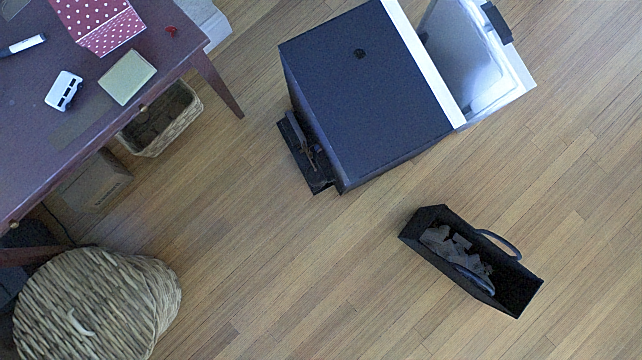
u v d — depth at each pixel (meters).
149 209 1.617
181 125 1.586
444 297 1.590
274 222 1.616
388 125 1.083
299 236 1.611
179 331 1.565
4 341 1.242
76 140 0.918
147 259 1.493
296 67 1.099
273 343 1.563
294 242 1.608
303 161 1.615
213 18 1.545
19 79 0.933
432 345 1.568
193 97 1.644
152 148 1.528
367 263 1.601
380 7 1.121
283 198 1.627
